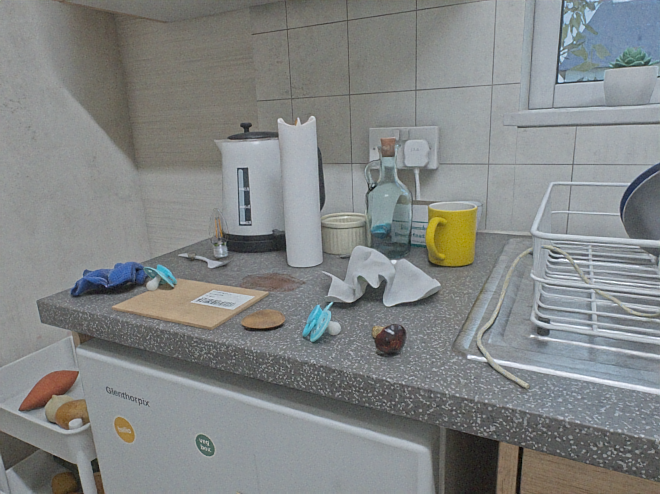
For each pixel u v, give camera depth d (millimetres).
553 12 975
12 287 1120
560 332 540
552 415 390
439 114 960
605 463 379
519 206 935
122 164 1364
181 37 1215
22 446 1174
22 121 1109
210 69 1199
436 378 452
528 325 561
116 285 739
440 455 534
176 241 1415
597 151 850
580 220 891
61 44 1176
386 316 595
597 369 450
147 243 1470
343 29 1006
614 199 857
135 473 720
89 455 878
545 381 438
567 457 392
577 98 995
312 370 495
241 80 1165
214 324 584
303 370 501
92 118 1268
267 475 582
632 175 835
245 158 882
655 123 808
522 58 876
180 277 782
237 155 886
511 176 927
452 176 980
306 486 555
